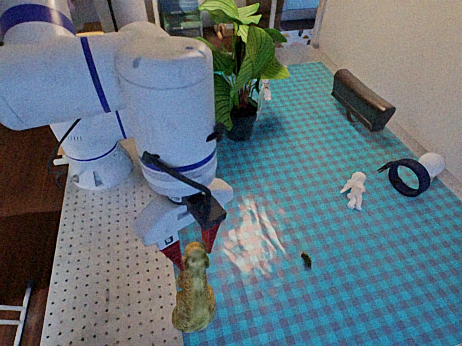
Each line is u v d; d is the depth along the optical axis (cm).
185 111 29.0
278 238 81.7
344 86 114.1
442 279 74.7
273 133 113.7
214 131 33.1
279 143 109.7
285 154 105.6
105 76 35.3
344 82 114.0
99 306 68.2
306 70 149.5
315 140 111.4
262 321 66.7
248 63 77.1
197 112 29.9
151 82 26.5
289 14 434.5
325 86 139.1
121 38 36.2
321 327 66.2
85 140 80.1
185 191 35.8
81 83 34.6
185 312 53.0
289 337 64.6
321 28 161.6
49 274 163.6
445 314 68.8
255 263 76.4
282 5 381.3
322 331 65.6
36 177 212.7
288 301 70.0
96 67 34.7
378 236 83.0
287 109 125.1
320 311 68.6
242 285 72.3
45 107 34.6
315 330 65.7
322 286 72.7
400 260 78.0
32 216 189.6
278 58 158.1
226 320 66.7
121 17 68.5
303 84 139.8
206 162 34.8
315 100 130.5
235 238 81.4
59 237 80.3
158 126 29.4
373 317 67.9
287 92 134.5
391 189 95.3
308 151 107.0
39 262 168.3
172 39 31.1
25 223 185.9
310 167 101.3
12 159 224.7
